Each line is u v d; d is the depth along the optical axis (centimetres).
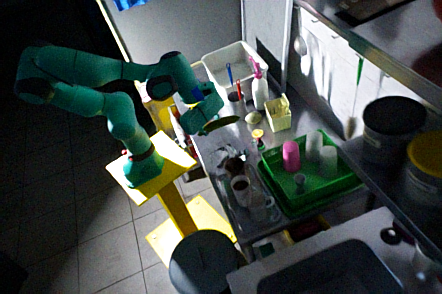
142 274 215.5
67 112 347.9
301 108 164.6
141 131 144.7
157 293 205.6
